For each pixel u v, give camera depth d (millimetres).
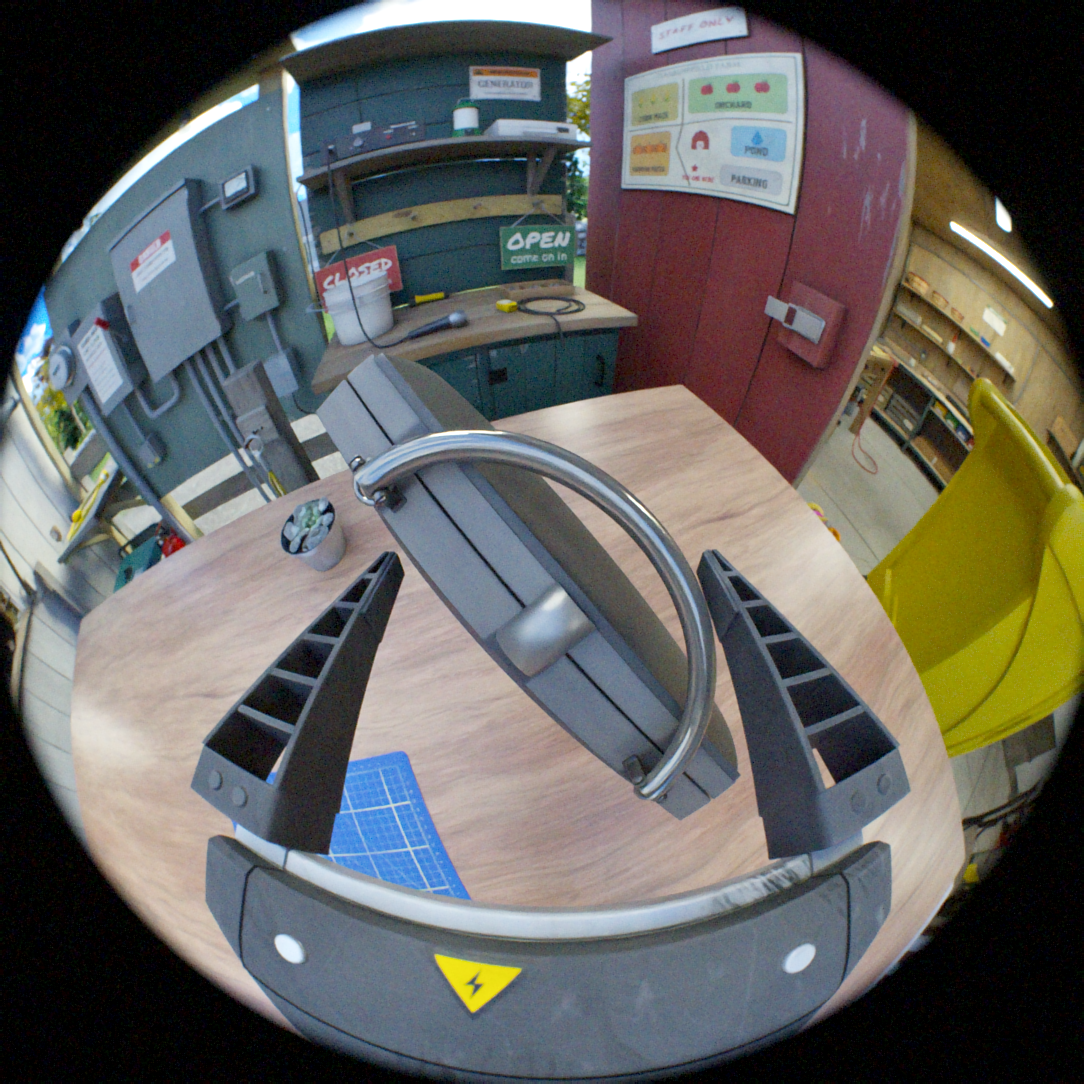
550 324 829
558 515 116
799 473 720
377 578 88
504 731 292
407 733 284
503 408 1031
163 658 274
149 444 639
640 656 96
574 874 200
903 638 628
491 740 286
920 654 498
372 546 419
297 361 901
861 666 297
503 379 947
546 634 83
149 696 225
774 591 376
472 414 120
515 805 246
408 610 367
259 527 439
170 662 274
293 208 489
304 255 666
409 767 261
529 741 286
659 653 107
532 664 84
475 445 81
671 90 271
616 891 184
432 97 353
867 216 202
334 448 1428
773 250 471
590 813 241
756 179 357
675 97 289
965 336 946
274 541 423
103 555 702
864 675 289
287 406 1009
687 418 593
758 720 59
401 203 698
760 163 311
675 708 91
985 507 359
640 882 189
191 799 158
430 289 1025
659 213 704
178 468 851
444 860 203
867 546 1447
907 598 705
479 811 241
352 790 237
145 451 635
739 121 242
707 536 429
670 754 81
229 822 164
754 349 691
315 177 384
